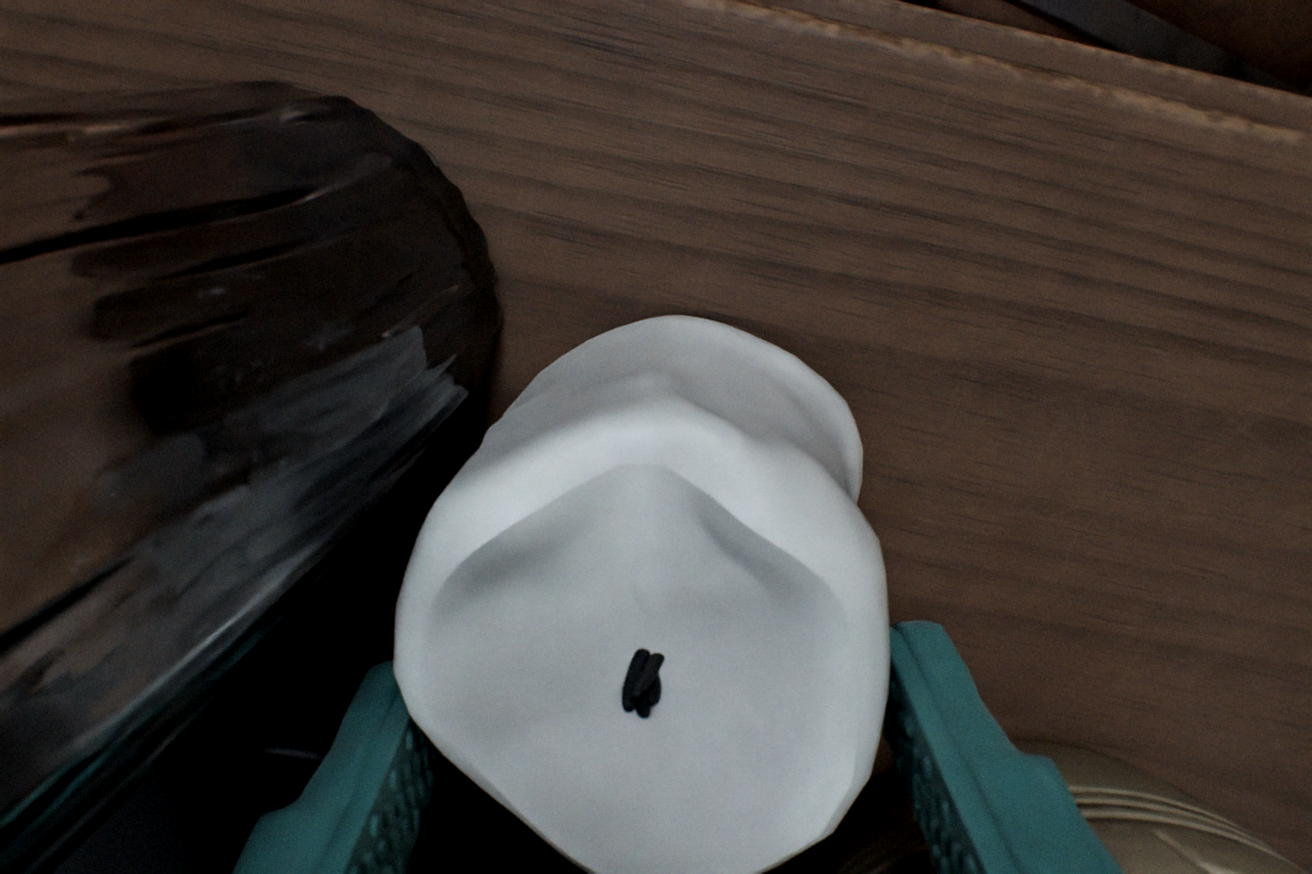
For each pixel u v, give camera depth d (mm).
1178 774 204
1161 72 179
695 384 137
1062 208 163
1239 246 163
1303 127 181
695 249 170
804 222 167
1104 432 177
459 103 164
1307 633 190
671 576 119
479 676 123
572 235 171
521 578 118
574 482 113
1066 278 167
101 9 163
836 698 118
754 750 124
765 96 160
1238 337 169
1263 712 197
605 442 115
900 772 131
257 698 215
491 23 159
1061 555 187
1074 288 168
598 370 150
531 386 173
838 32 156
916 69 157
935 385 176
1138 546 185
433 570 113
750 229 168
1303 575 185
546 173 167
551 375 167
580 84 161
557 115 164
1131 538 185
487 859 207
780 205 166
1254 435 175
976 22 179
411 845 126
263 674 213
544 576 118
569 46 159
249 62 164
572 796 128
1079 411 176
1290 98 180
